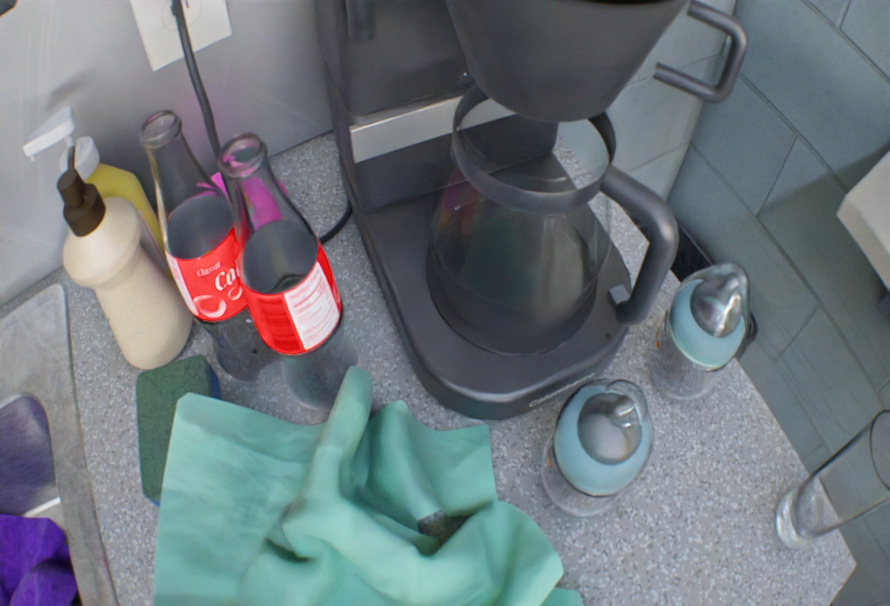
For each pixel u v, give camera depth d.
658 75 0.248
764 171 0.856
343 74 0.343
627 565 0.340
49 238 0.444
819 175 0.735
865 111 0.595
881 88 0.550
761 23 0.731
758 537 0.340
